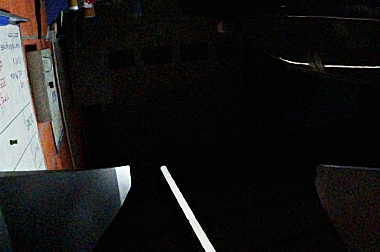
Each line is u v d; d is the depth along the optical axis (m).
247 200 6.413
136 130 6.248
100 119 5.988
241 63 6.433
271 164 7.743
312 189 6.555
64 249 0.083
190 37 5.854
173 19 5.634
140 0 2.384
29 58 1.296
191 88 6.278
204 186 6.825
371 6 1.651
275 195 6.534
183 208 3.563
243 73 6.567
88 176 0.097
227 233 5.561
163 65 5.894
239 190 6.749
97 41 3.067
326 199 0.107
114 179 0.115
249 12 2.700
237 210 5.972
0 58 0.880
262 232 5.513
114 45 5.425
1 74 0.880
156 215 6.016
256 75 6.881
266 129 7.435
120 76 5.721
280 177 7.195
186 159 6.580
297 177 7.184
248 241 5.311
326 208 0.107
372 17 1.717
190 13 3.600
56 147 1.796
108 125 5.974
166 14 5.560
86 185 0.096
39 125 1.435
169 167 6.503
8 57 0.972
